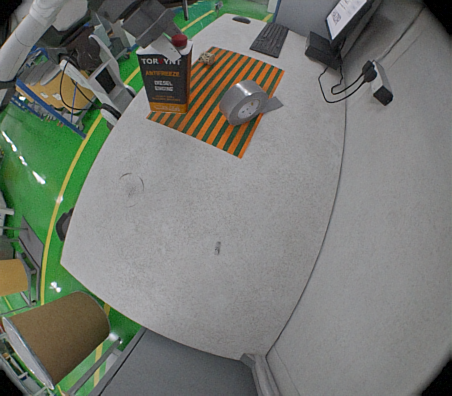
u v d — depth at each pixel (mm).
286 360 298
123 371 204
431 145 138
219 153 479
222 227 446
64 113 1191
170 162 470
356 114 461
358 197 366
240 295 416
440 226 103
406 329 87
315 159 489
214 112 499
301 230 451
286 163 482
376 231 264
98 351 937
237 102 372
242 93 363
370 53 347
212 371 327
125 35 1271
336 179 482
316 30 571
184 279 419
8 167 1206
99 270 408
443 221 98
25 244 1054
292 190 469
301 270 432
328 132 511
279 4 502
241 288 420
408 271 144
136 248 427
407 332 81
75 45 243
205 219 448
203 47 566
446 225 90
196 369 318
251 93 360
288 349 325
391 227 223
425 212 144
